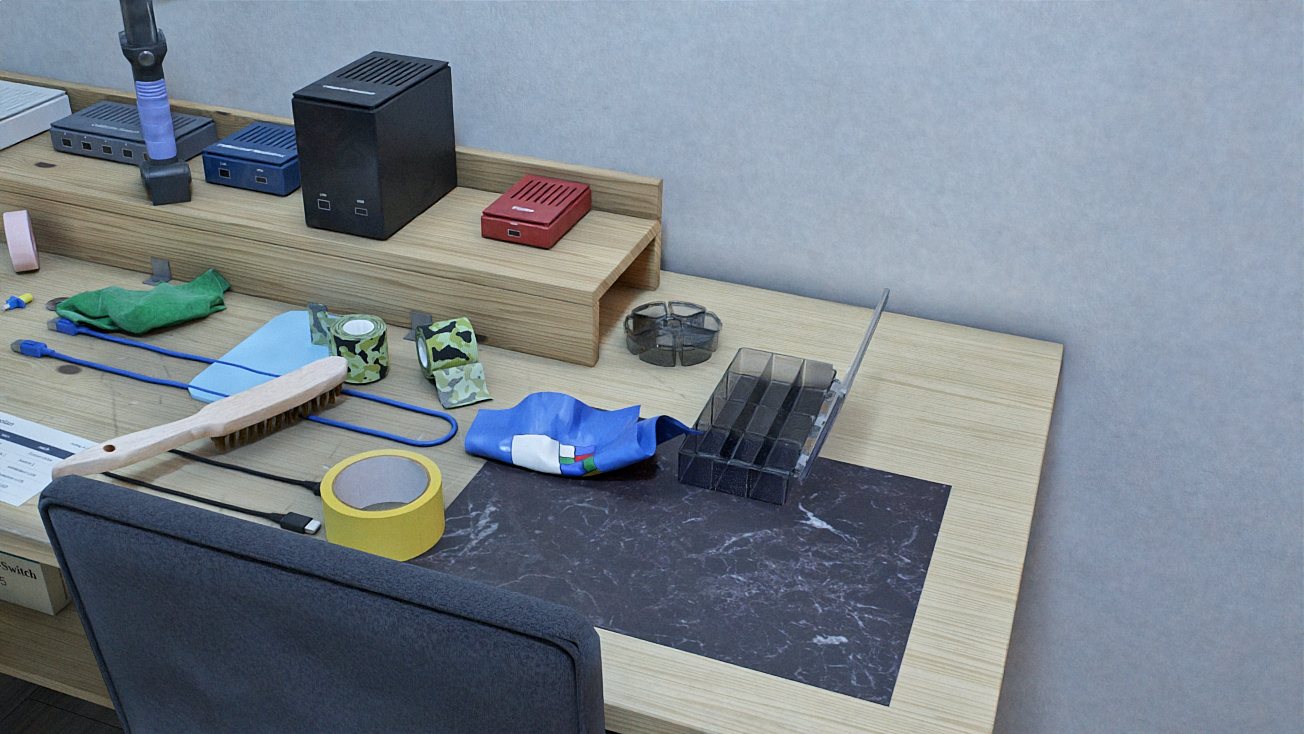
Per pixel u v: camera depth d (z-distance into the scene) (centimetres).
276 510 113.1
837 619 102.8
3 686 206.4
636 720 94.3
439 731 86.6
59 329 138.9
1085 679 164.6
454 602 80.1
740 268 153.8
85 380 130.9
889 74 136.6
